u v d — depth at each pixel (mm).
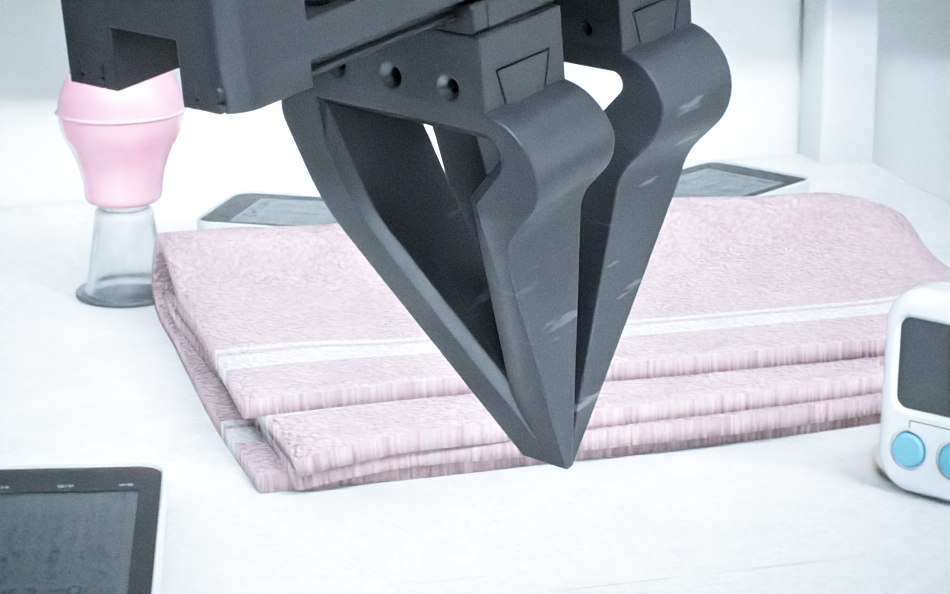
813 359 798
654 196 397
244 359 783
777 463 756
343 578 666
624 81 380
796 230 933
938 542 690
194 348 850
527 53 361
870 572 669
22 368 849
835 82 1153
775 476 744
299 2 323
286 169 1124
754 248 921
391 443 727
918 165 1217
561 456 408
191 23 318
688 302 858
